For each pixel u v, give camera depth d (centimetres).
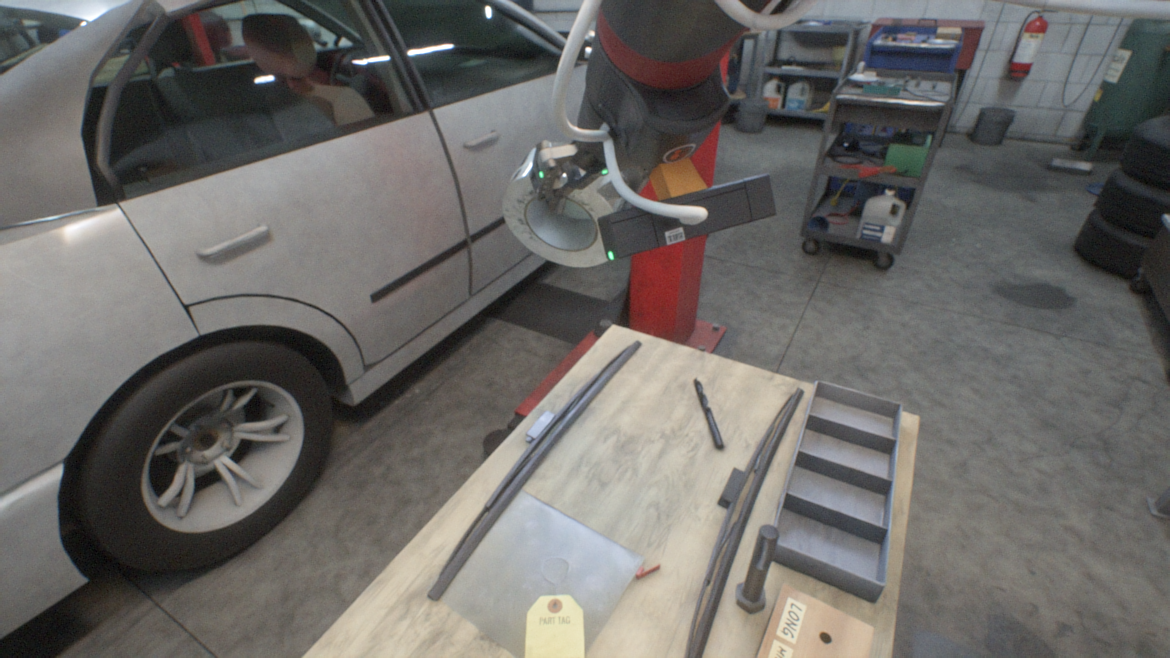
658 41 29.8
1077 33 424.8
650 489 73.2
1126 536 161.9
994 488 177.1
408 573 64.1
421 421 208.9
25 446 109.6
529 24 233.9
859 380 222.0
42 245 108.6
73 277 112.2
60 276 110.6
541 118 232.1
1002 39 448.2
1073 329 246.9
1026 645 137.8
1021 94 459.1
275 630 145.5
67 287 111.5
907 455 76.9
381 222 171.0
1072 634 139.7
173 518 144.9
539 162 45.9
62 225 111.2
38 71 112.5
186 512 149.8
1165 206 259.3
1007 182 394.9
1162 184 259.3
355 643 57.8
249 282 140.2
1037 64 445.0
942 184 394.9
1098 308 260.1
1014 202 365.2
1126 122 398.3
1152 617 142.6
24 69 112.6
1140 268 265.1
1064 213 349.0
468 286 218.8
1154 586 149.4
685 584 62.2
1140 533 162.6
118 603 152.7
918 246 316.8
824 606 55.9
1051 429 197.5
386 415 212.1
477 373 231.7
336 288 161.9
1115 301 264.7
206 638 144.2
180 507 147.2
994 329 248.4
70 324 112.4
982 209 357.2
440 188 189.2
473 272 217.6
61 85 111.9
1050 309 260.4
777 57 536.1
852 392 83.2
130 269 119.7
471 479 75.3
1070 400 209.5
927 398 212.4
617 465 76.7
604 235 37.6
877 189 308.8
